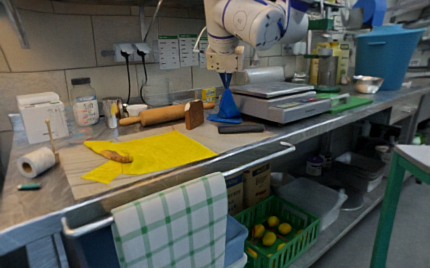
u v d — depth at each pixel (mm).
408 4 2141
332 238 1312
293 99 957
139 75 1167
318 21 1449
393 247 1534
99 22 1014
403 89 1571
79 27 974
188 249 534
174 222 493
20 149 725
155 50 1183
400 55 1470
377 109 1191
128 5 1054
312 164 1954
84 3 951
